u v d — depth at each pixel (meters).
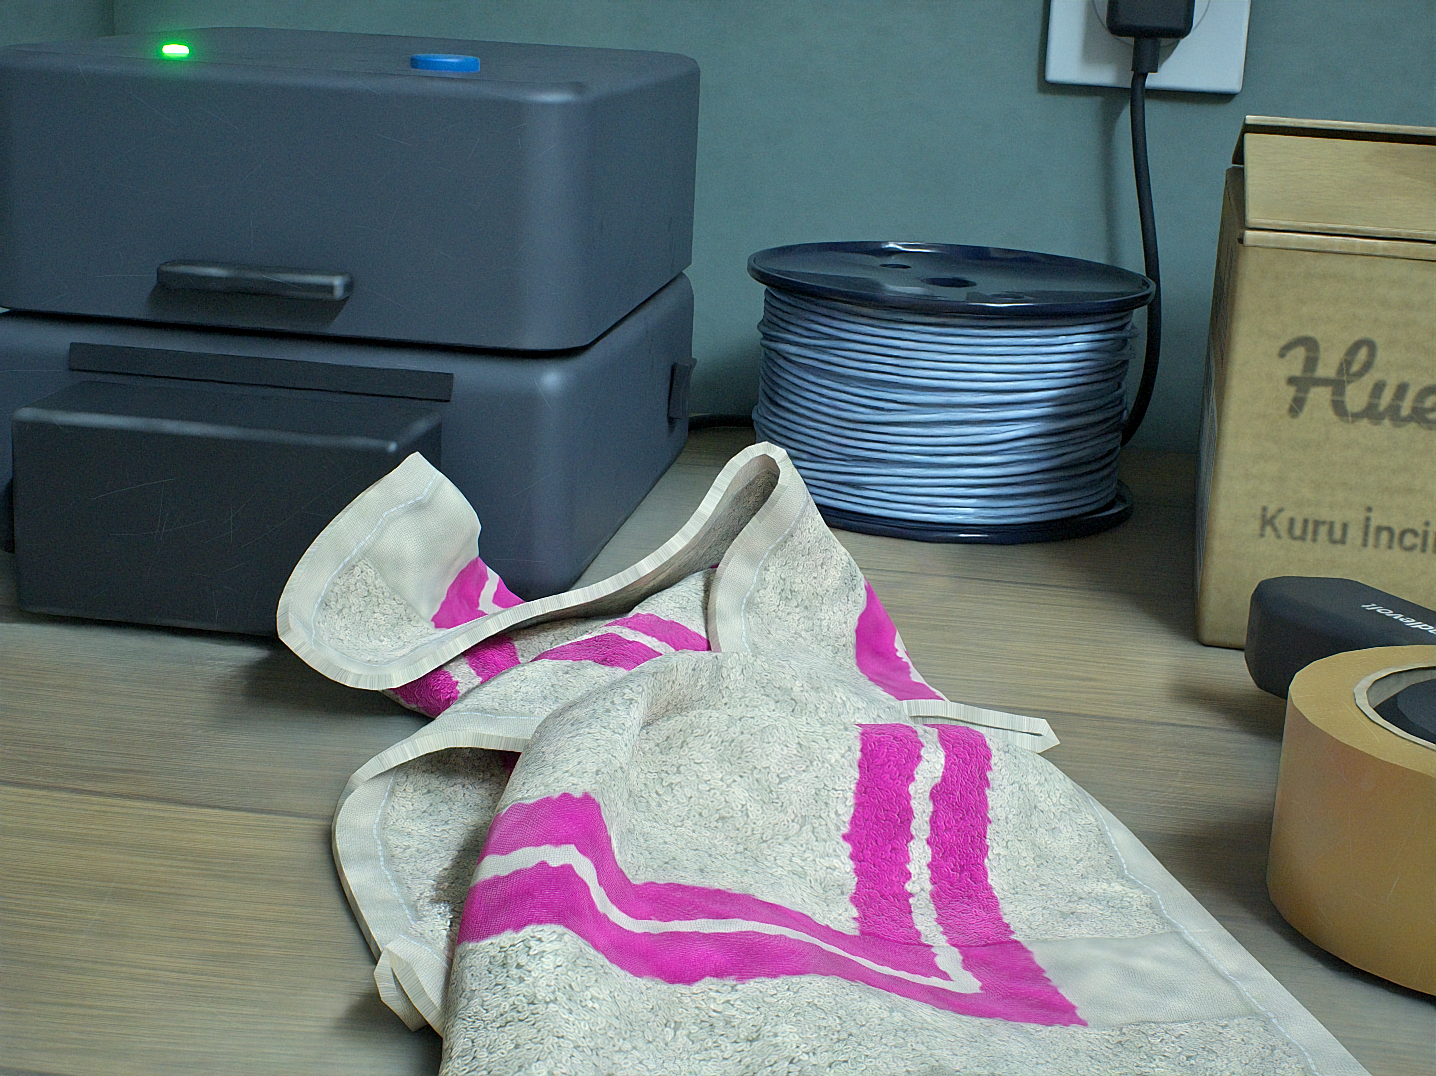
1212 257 0.997
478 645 0.629
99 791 0.566
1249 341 0.703
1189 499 0.927
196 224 0.703
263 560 0.670
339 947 0.488
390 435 0.661
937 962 0.484
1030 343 0.831
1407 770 0.479
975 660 0.705
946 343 0.829
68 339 0.718
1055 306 0.822
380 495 0.634
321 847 0.539
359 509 0.630
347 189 0.693
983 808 0.532
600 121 0.699
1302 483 0.711
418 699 0.621
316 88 0.687
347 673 0.603
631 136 0.749
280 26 1.038
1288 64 0.972
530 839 0.452
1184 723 0.657
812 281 0.871
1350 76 0.969
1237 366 0.706
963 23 0.990
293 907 0.506
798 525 0.649
